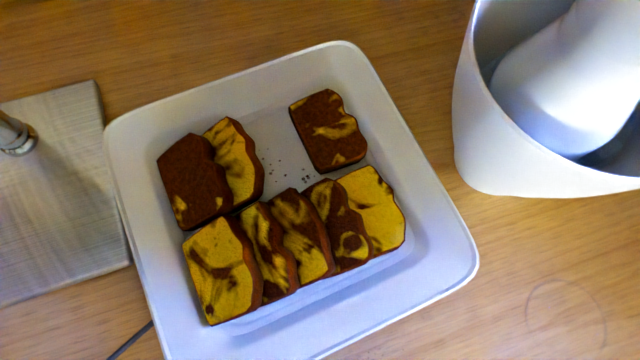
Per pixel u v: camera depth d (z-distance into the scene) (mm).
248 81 484
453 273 416
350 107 489
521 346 416
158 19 537
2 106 465
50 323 406
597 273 445
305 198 419
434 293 408
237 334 401
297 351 386
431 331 418
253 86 484
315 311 404
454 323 421
